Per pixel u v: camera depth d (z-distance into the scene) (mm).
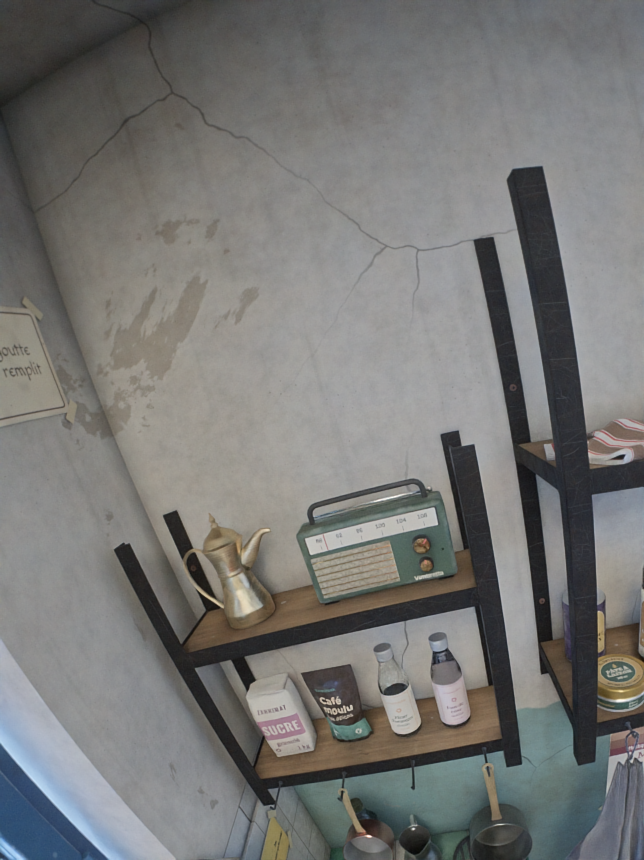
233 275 526
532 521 753
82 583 553
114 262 492
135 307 536
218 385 619
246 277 530
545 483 720
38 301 461
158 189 438
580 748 696
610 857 836
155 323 554
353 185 461
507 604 847
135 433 649
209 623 784
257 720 848
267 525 753
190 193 448
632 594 836
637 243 497
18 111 329
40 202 417
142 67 327
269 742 880
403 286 549
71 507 542
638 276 526
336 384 629
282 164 437
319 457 692
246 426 658
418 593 677
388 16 315
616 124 395
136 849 622
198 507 729
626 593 835
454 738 843
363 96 384
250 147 418
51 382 499
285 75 359
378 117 404
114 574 625
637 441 486
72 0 223
